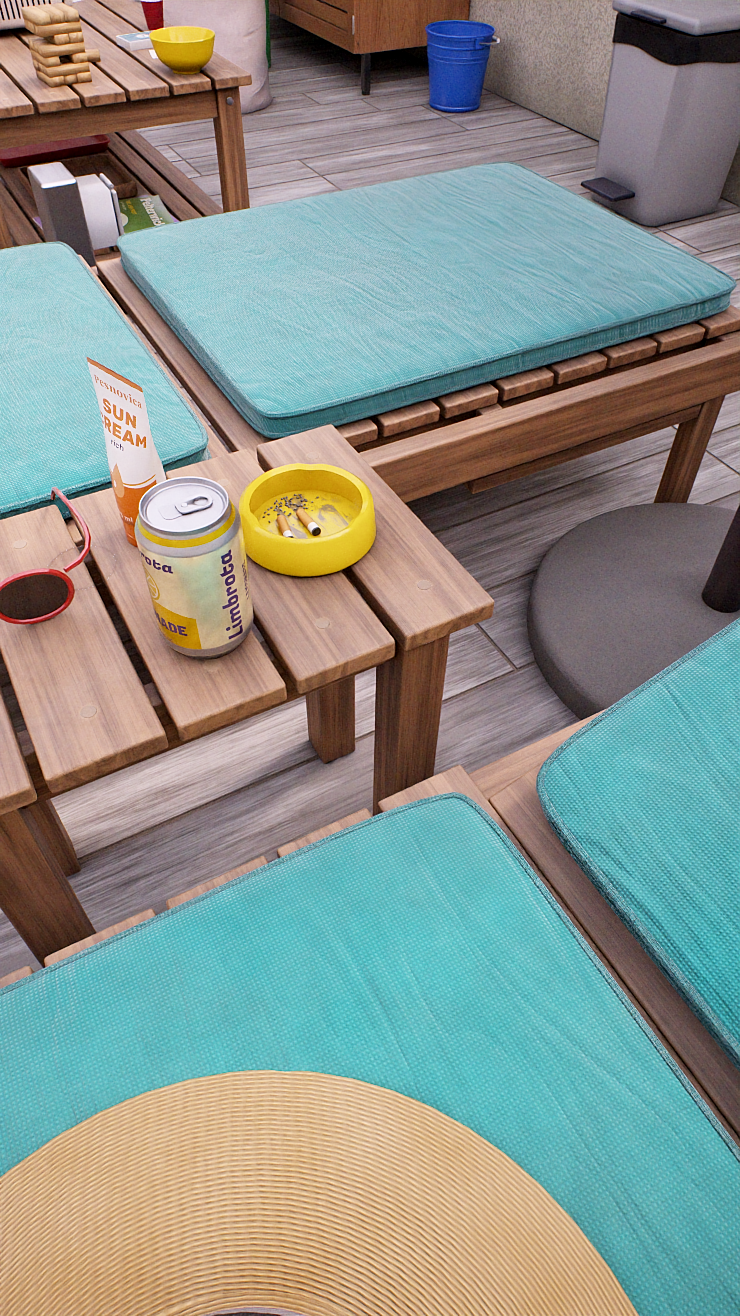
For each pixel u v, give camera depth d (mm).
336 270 1106
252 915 505
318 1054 451
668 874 508
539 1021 466
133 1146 416
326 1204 397
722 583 1078
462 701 1097
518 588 1243
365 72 2857
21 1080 440
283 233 1178
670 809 527
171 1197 398
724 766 531
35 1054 450
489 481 1082
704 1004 471
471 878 524
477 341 982
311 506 682
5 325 996
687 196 2135
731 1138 432
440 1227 391
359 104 2838
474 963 487
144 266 1119
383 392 923
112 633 596
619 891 517
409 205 1253
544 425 1015
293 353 955
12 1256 383
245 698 557
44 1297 372
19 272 1094
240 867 573
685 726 553
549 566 1198
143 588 627
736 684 557
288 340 975
